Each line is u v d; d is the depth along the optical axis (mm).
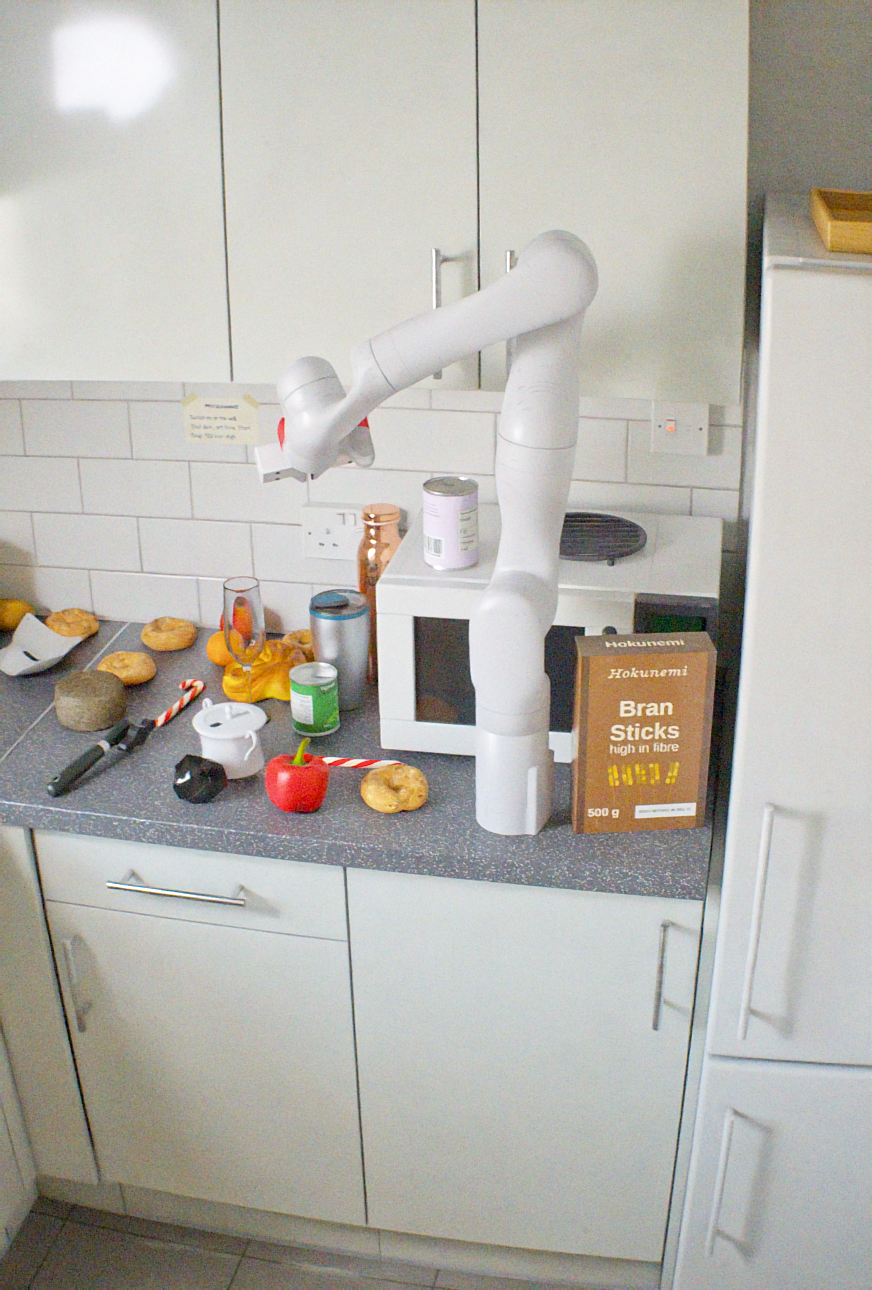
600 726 1862
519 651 1816
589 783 1895
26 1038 2220
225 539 2462
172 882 2050
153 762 2108
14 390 2429
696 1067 2001
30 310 2014
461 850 1894
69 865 2078
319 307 1932
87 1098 2272
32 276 1992
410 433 2324
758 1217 2008
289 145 1850
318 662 2222
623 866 1853
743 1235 2028
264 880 2015
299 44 1792
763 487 1585
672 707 1856
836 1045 1858
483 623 1816
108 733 2112
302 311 1939
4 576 2580
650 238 1809
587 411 2252
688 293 1828
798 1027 1857
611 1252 2185
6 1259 2348
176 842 1970
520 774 1889
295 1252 2398
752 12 1963
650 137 1757
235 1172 2271
